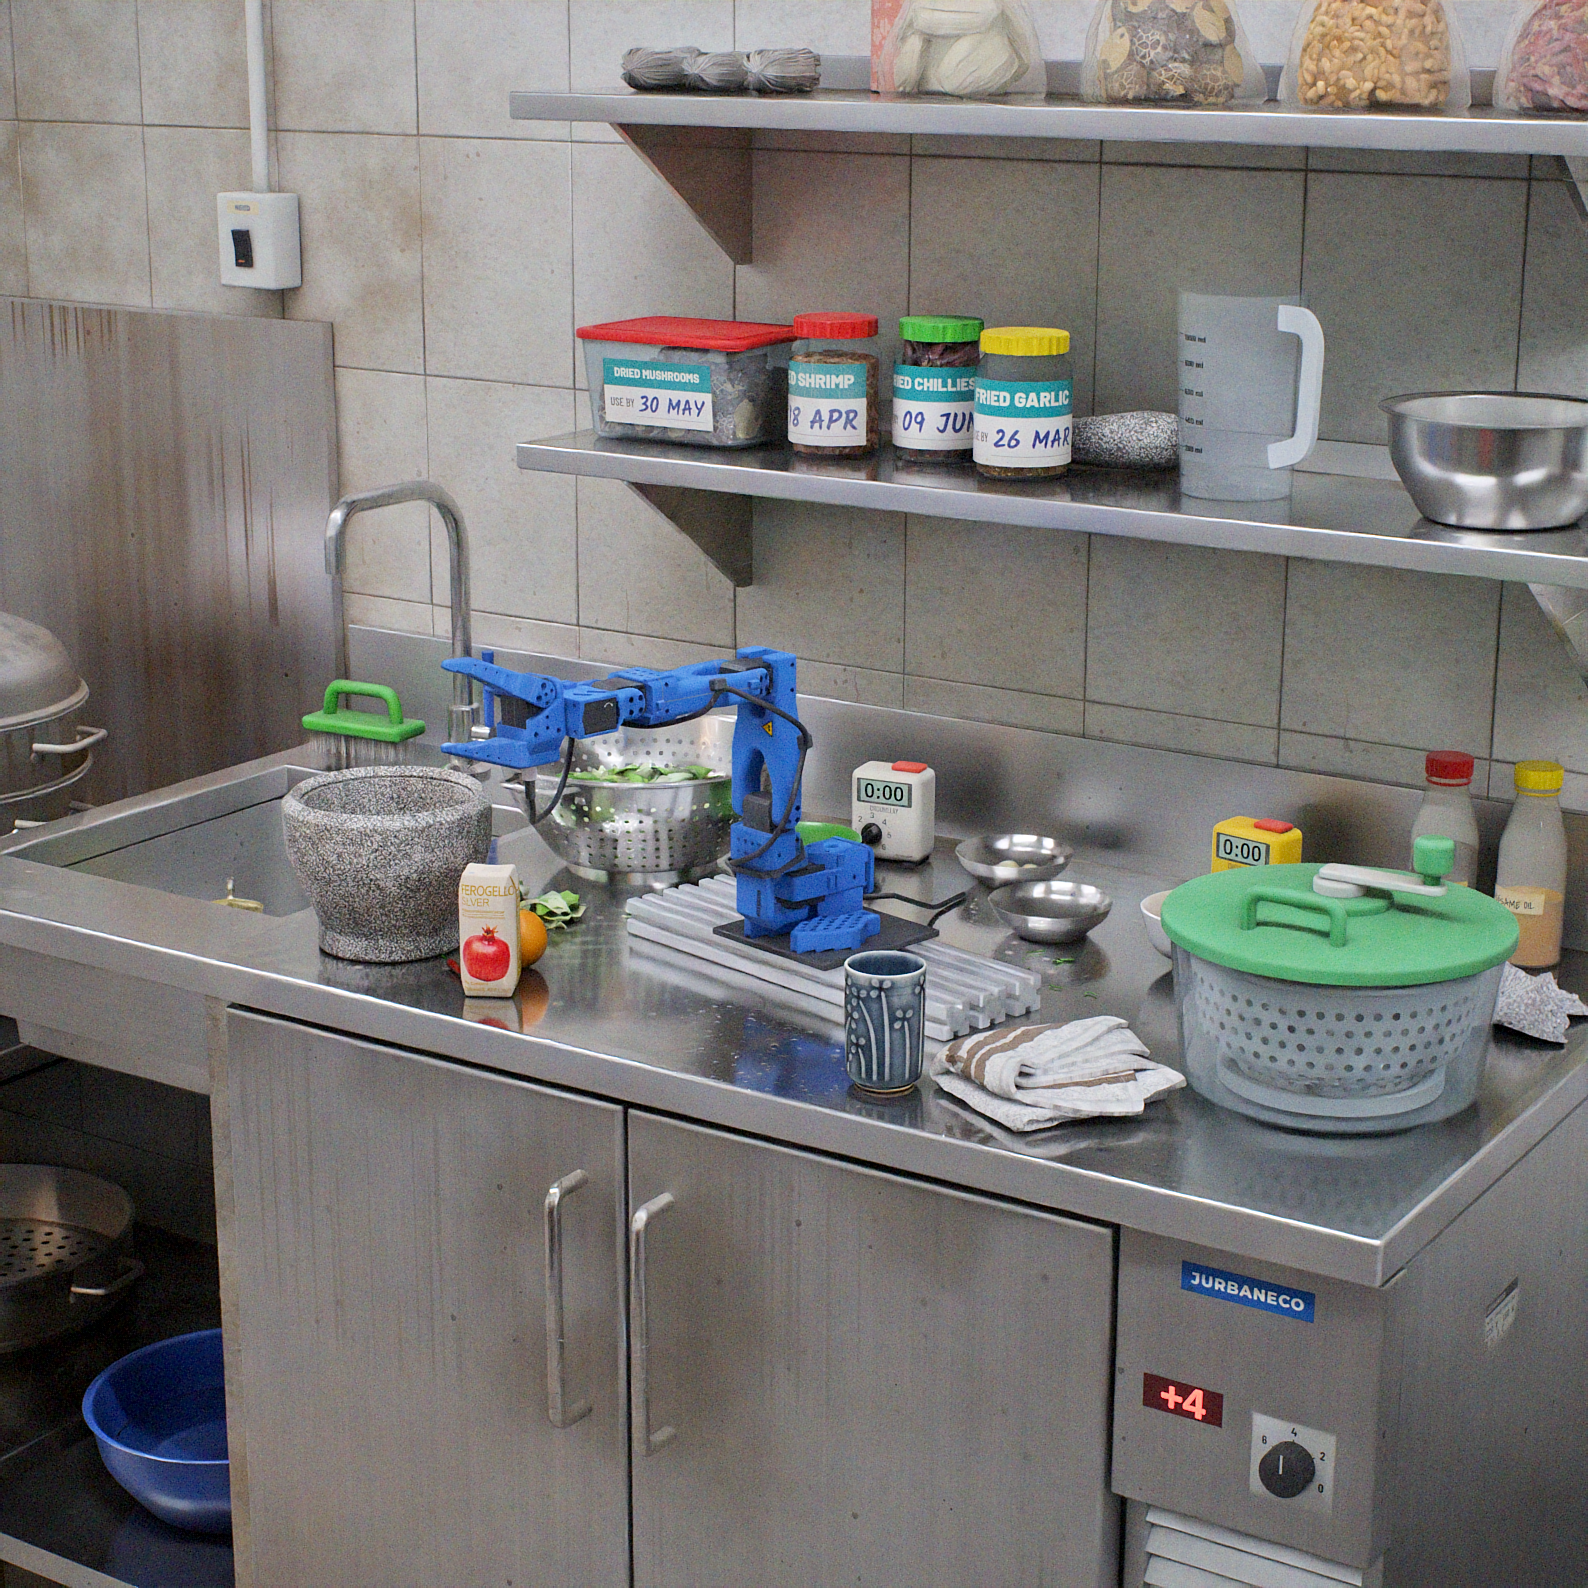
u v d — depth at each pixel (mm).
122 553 3433
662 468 2671
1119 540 2737
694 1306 2310
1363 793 2636
